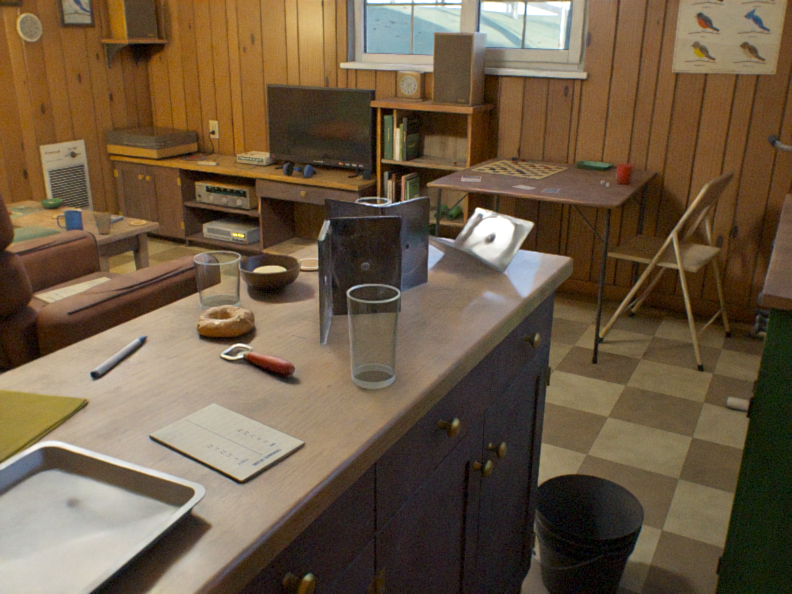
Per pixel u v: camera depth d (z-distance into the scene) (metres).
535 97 3.951
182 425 0.923
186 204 4.815
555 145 3.977
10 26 4.230
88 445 0.884
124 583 0.668
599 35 3.710
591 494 2.050
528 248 4.224
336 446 0.890
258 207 4.714
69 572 0.675
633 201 3.873
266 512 0.768
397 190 4.272
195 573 0.681
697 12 3.476
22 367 1.080
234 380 1.050
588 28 3.724
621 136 3.805
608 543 1.806
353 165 4.358
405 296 1.385
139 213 5.039
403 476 1.085
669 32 3.559
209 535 0.732
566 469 2.514
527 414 1.661
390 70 4.297
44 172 4.567
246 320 1.197
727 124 3.559
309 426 0.933
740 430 2.775
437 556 1.299
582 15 3.776
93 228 3.698
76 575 0.671
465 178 3.445
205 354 1.131
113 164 5.032
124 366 1.088
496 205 4.155
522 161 3.978
